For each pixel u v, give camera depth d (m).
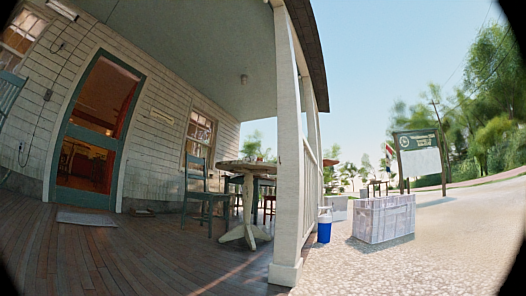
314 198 1.834
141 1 1.028
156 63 2.120
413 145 3.070
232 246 1.182
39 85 0.475
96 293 0.199
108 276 0.338
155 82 2.139
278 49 1.036
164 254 0.788
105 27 1.136
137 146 1.864
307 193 1.277
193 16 1.442
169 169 2.356
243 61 2.298
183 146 2.658
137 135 1.865
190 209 2.651
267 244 1.285
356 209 1.367
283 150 0.816
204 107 3.222
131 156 1.760
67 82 0.847
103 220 0.971
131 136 1.745
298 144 0.790
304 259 0.917
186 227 1.597
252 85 2.912
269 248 1.177
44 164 0.620
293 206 0.715
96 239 0.593
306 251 1.073
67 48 0.707
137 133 1.869
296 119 0.830
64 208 0.726
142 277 0.457
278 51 1.030
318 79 2.690
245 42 1.922
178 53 2.040
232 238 1.294
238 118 4.341
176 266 0.675
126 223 1.161
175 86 2.525
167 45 1.844
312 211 1.558
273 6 1.248
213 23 1.586
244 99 3.405
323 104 3.511
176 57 2.118
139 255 0.660
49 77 0.585
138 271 0.493
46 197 0.571
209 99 3.393
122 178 1.569
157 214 1.964
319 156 3.268
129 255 0.610
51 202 0.632
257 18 1.532
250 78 2.711
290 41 1.036
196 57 2.169
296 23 1.638
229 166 1.368
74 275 0.195
